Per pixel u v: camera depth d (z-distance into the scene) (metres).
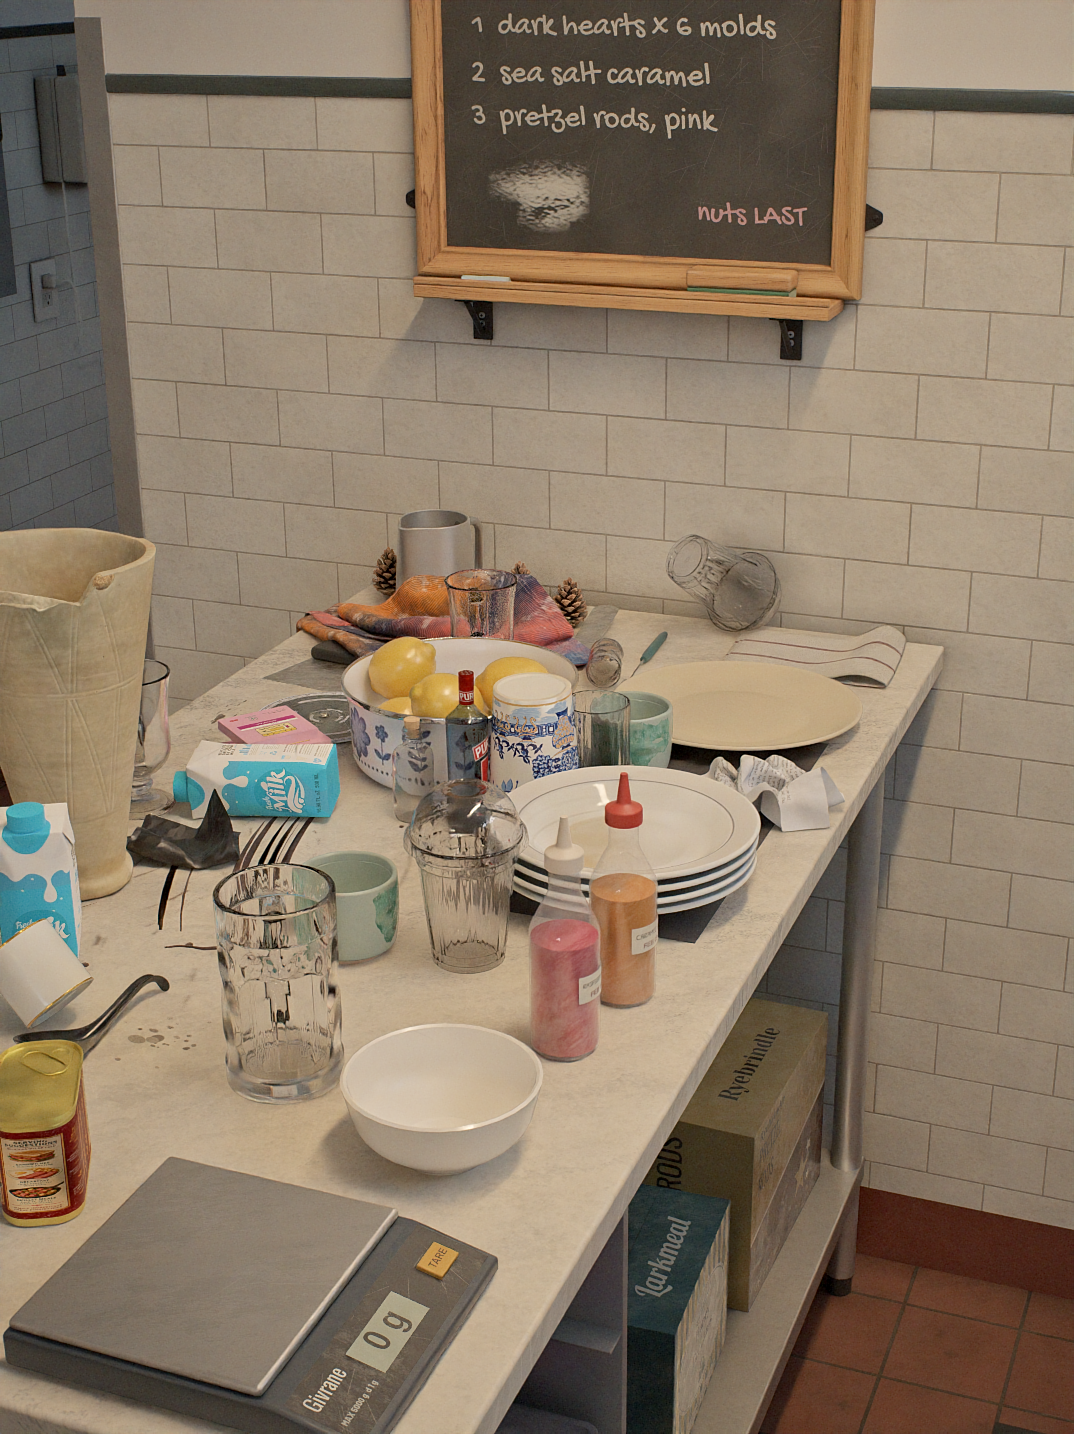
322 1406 1.112
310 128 2.444
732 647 2.346
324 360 2.548
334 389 2.557
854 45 2.159
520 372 2.455
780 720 2.110
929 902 2.502
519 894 1.753
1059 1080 2.522
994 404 2.256
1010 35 2.113
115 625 1.634
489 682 1.928
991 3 2.108
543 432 2.472
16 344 4.132
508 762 1.832
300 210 2.487
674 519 2.448
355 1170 1.365
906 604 2.377
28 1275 1.260
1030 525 2.289
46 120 4.088
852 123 2.187
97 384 4.427
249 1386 1.110
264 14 2.413
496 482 2.519
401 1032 1.420
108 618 1.625
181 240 2.563
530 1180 1.352
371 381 2.534
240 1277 1.199
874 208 2.226
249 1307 1.173
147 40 2.482
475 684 1.944
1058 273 2.180
